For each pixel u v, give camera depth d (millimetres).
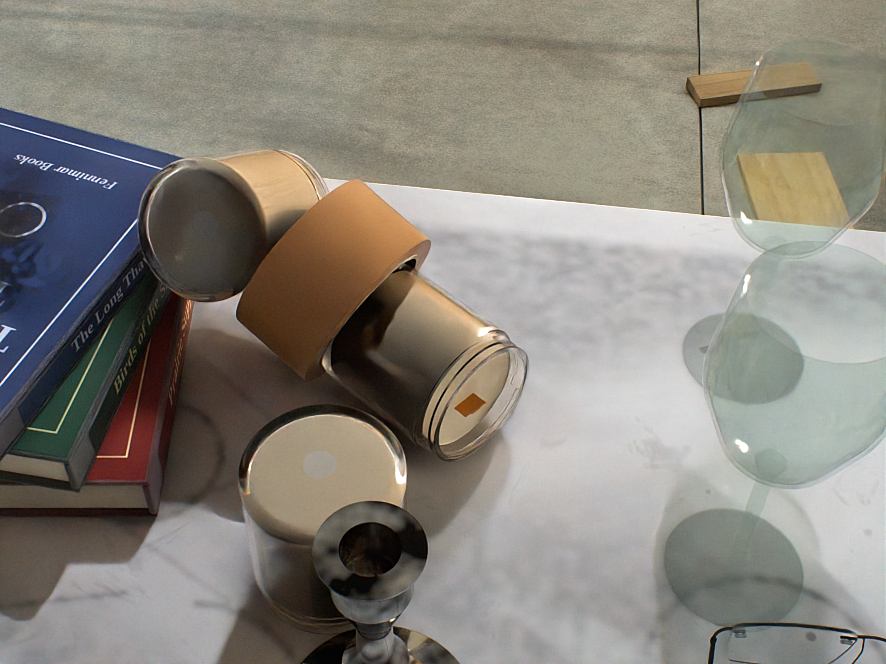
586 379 681
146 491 598
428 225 764
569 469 639
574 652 569
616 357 692
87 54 2131
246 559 600
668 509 623
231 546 605
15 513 613
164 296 666
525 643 571
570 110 2044
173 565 597
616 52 2158
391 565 463
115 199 659
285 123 2010
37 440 577
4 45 2146
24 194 660
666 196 1901
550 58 2143
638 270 739
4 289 613
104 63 2114
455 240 755
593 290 727
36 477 591
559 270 738
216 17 2213
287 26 2197
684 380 681
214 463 638
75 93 2056
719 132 2010
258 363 685
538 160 1955
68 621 576
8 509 614
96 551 602
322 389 673
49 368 585
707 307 719
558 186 1913
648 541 610
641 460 644
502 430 656
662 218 771
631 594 590
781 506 625
